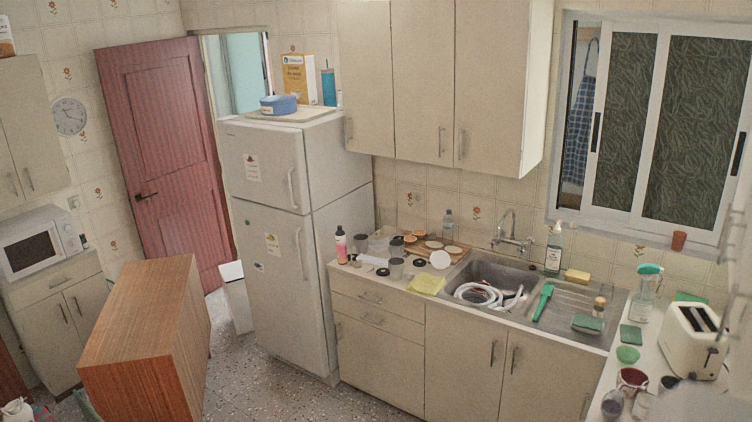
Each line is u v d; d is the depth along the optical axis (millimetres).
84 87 2802
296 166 2160
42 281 2490
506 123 1824
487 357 2038
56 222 2507
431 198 2569
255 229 2534
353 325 2499
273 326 2797
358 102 2208
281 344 2822
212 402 2755
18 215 2588
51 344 2590
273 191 2324
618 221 2124
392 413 2633
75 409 2695
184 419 2207
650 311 1803
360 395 2773
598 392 1529
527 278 2277
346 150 2423
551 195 2239
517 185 2245
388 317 2315
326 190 2357
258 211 2458
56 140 2465
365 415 2629
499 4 1666
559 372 1844
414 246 2528
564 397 1872
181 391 2137
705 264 1853
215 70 5130
